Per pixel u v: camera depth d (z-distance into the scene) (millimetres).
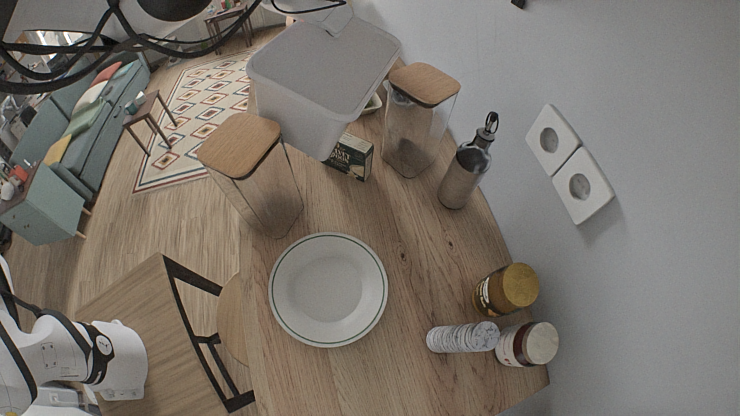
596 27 168
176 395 310
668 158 128
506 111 396
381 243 469
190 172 1685
